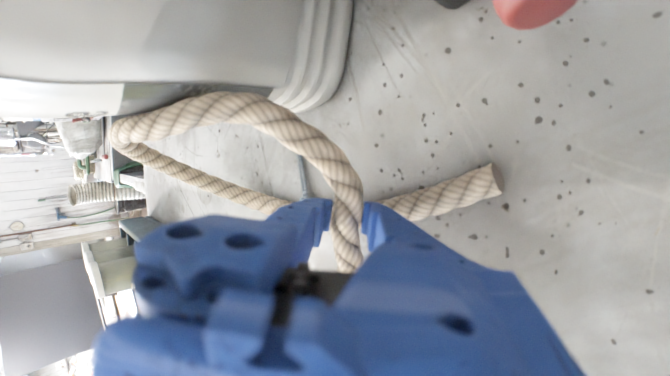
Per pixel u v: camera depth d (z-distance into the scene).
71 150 1.002
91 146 1.032
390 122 0.134
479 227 0.113
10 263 3.327
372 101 0.138
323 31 0.127
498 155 0.106
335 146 0.109
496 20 0.098
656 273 0.074
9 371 3.049
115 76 0.079
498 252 0.109
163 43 0.085
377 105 0.137
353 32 0.140
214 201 0.242
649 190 0.073
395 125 0.132
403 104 0.129
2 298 2.969
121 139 0.109
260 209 0.184
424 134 0.124
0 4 0.057
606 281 0.083
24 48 0.060
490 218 0.110
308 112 0.164
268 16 0.107
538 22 0.066
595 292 0.085
